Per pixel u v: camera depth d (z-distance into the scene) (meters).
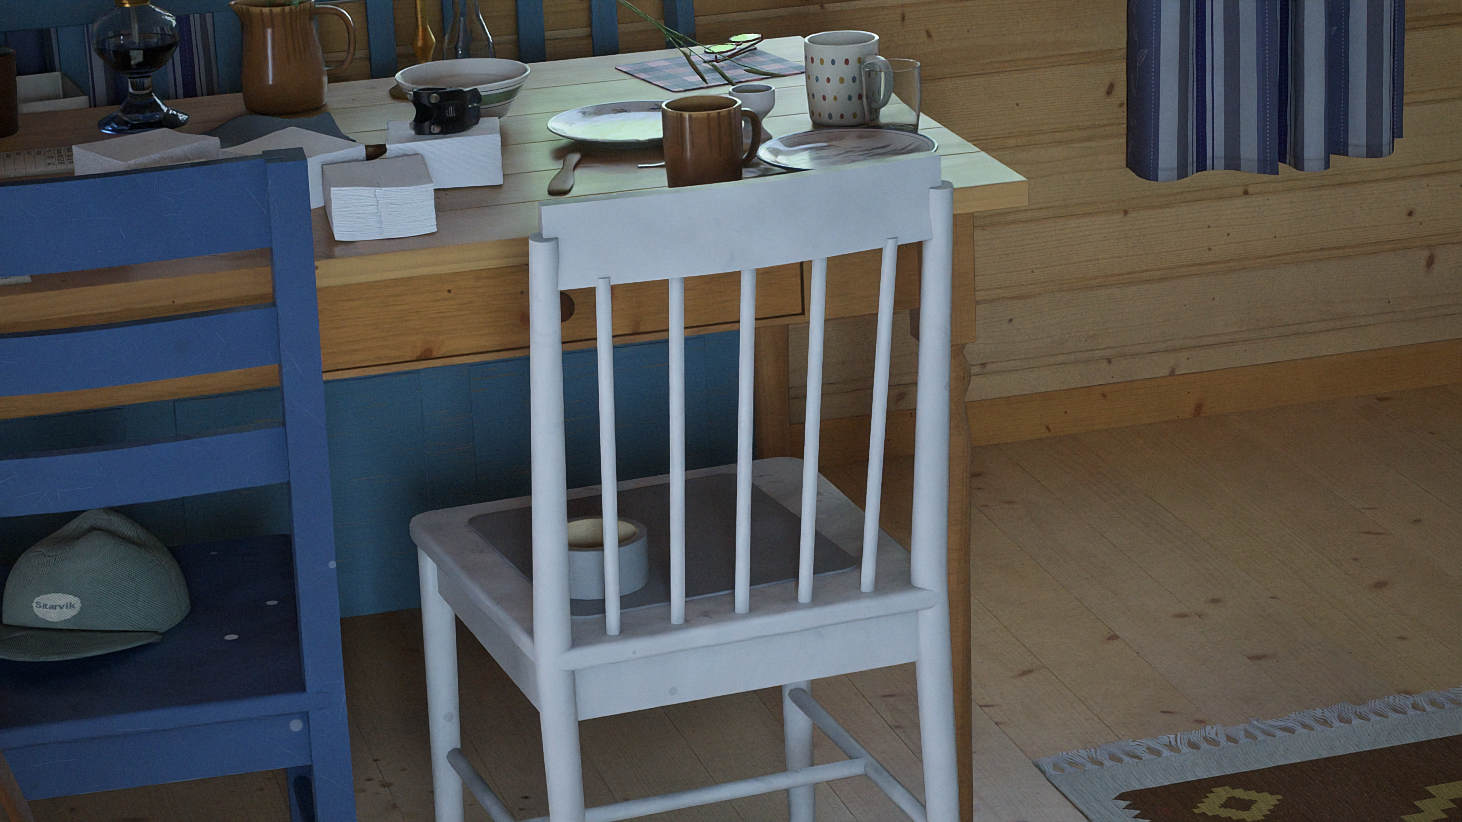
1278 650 4.433
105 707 3.197
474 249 3.555
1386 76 5.148
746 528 3.311
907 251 3.741
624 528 3.457
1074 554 4.789
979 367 5.222
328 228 3.631
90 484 3.088
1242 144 5.116
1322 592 4.616
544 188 3.750
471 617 3.534
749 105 3.884
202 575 3.513
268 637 3.345
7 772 1.656
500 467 4.477
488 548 3.552
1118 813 3.981
